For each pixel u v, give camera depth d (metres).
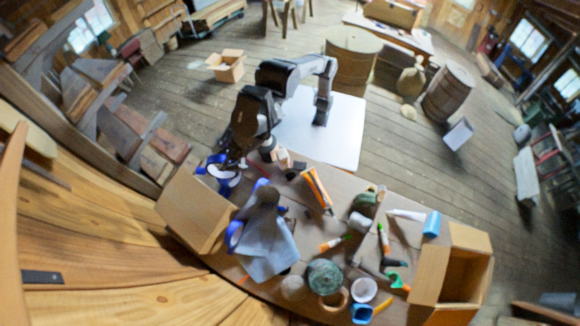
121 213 0.462
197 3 2.986
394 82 2.214
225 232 0.597
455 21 2.993
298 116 0.935
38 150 0.142
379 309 0.472
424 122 1.898
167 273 0.357
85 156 0.479
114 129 0.787
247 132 0.298
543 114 1.390
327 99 0.753
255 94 0.272
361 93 1.748
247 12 3.551
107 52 1.925
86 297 0.089
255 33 2.892
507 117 2.050
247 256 0.593
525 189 1.122
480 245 0.404
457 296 0.431
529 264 0.786
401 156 1.695
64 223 0.154
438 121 1.849
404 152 1.715
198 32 3.006
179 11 2.870
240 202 0.690
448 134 1.691
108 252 0.229
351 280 0.557
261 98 0.281
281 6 3.630
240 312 0.378
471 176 1.544
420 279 0.417
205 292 0.391
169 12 2.747
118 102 1.065
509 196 1.346
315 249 0.606
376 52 1.314
